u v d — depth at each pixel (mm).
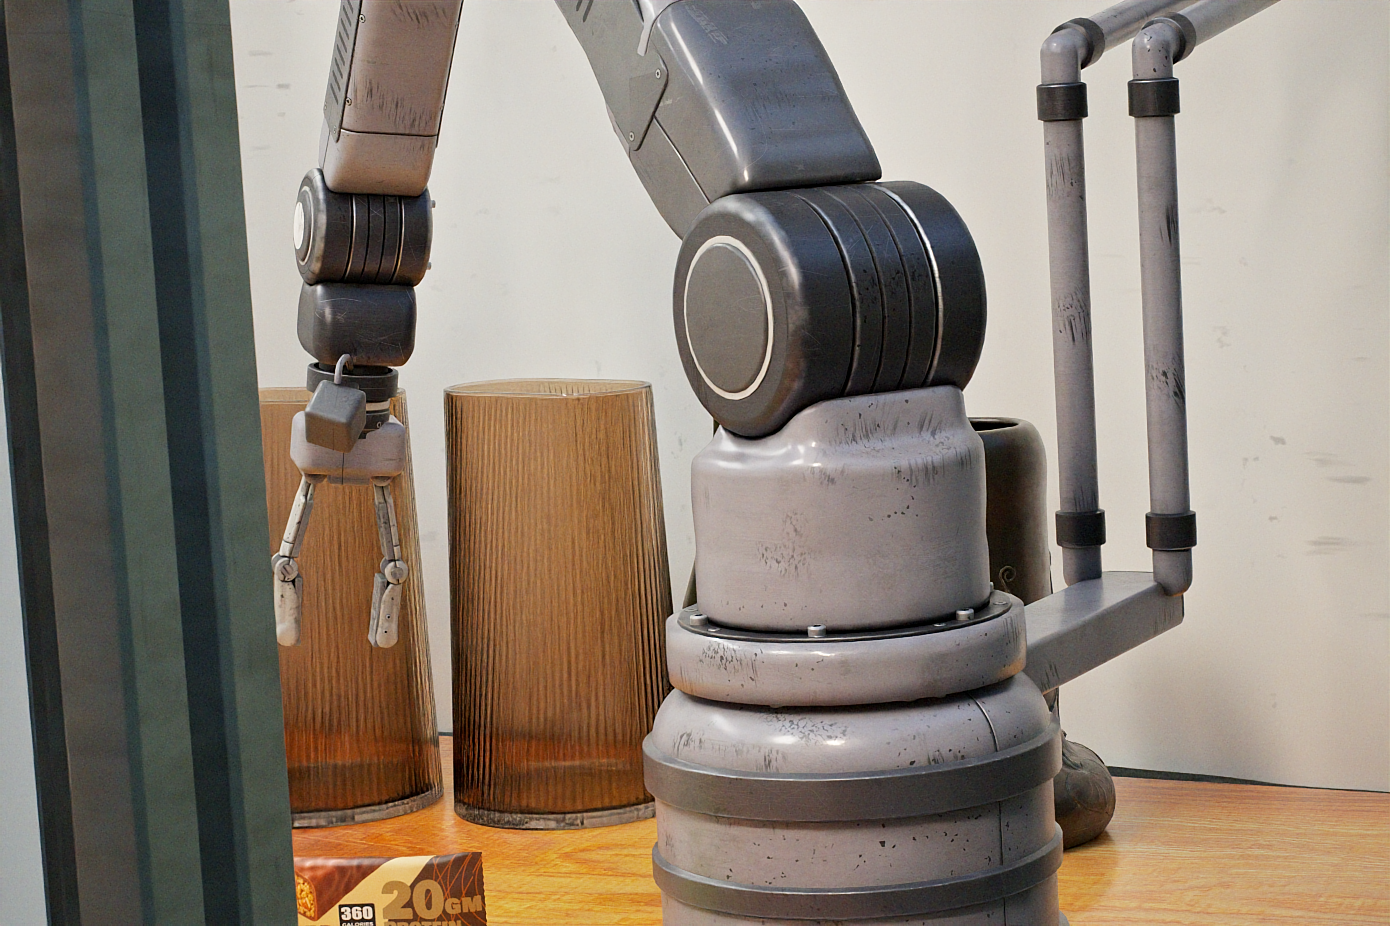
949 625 1243
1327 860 1790
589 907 1781
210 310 521
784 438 1242
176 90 515
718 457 1266
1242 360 1960
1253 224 1943
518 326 2211
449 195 2212
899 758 1224
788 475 1234
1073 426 1478
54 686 524
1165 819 1903
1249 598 1976
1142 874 1783
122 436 502
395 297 1619
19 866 489
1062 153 1462
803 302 1220
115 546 503
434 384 2237
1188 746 2015
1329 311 1921
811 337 1222
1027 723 1261
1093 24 1482
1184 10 1485
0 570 483
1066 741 1888
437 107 1573
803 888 1232
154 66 517
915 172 2036
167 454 512
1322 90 1907
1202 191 1962
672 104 1293
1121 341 2003
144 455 507
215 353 523
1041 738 1266
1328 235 1916
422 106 1569
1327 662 1948
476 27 2188
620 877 1842
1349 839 1833
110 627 505
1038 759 1258
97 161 496
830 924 1232
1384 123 1889
